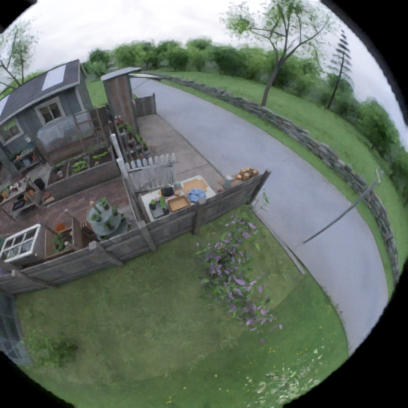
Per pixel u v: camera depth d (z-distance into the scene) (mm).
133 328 1642
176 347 1469
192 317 1780
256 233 1174
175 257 2422
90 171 3173
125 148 4611
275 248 2433
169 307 1885
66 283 1980
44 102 3244
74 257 1558
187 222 2312
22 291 1563
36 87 3024
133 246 2064
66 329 1426
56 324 1432
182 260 2386
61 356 793
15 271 1095
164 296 1997
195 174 3740
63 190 3104
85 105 4516
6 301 1211
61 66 3515
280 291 1901
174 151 4424
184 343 1512
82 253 1577
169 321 1742
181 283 2134
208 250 1611
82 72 5065
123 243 1774
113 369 1113
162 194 2323
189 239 2640
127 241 1783
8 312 1065
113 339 1483
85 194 3330
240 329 1593
